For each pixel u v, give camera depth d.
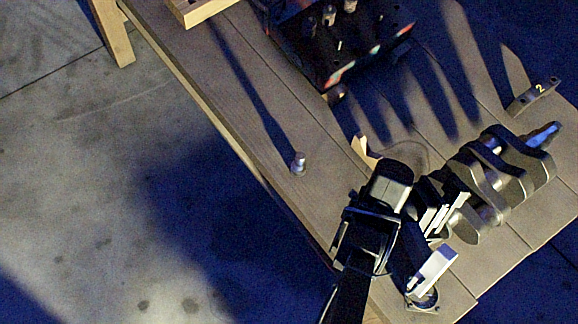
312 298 1.741
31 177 1.866
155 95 2.019
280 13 1.081
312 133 1.078
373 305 0.964
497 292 1.778
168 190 1.869
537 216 1.028
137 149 1.926
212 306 1.717
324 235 0.993
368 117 1.099
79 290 1.720
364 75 1.141
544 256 1.835
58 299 1.706
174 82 2.046
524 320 1.746
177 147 1.937
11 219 1.803
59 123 1.954
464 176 0.924
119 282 1.735
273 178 1.036
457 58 1.167
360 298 0.600
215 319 1.701
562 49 2.185
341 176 1.043
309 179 1.037
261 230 1.825
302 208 1.013
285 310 1.722
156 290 1.729
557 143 1.093
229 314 1.709
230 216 1.840
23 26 2.114
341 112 1.101
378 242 0.704
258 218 1.842
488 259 0.989
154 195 1.859
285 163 1.049
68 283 1.727
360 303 0.591
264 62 1.142
